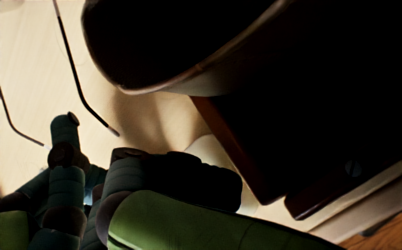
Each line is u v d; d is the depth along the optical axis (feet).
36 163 1.510
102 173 0.914
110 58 0.496
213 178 0.511
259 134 0.651
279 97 0.677
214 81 0.466
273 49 0.432
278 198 0.613
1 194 1.841
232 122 0.640
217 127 0.651
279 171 0.628
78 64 1.166
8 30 1.426
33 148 1.499
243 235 0.311
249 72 0.462
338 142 0.623
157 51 0.573
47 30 1.243
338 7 0.403
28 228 0.749
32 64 1.359
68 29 1.161
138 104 1.018
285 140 0.669
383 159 0.522
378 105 0.570
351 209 0.687
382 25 0.479
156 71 0.537
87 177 0.897
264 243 0.303
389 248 3.483
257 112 0.675
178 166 0.510
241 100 0.674
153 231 0.333
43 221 0.757
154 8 0.575
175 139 0.952
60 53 1.220
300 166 0.652
